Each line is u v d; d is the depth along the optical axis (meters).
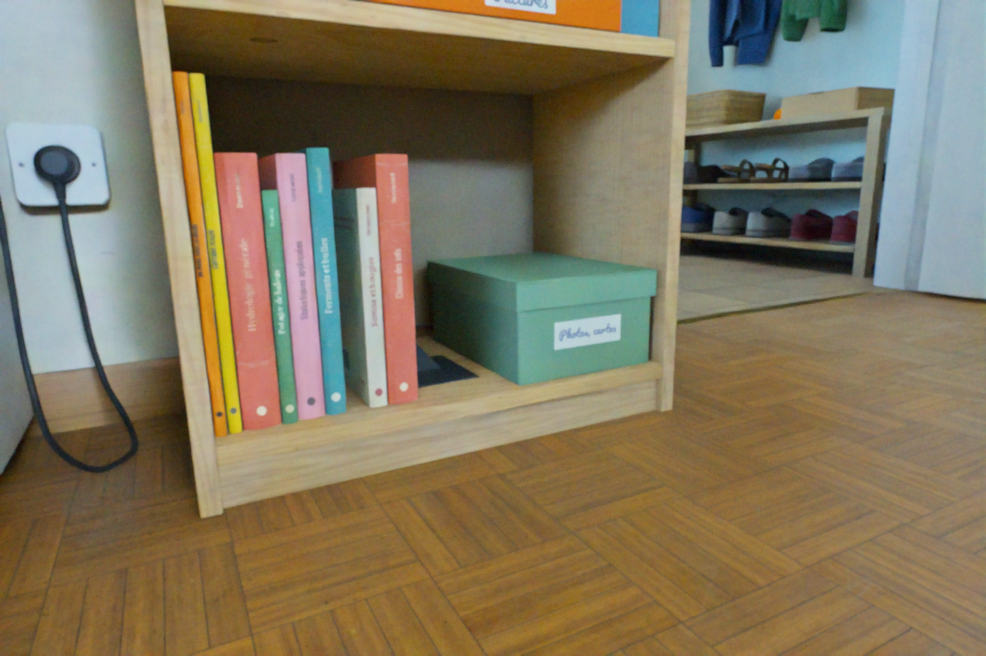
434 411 0.615
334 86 0.798
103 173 0.680
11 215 0.678
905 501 0.537
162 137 0.465
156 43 0.453
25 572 0.458
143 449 0.673
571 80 0.809
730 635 0.382
